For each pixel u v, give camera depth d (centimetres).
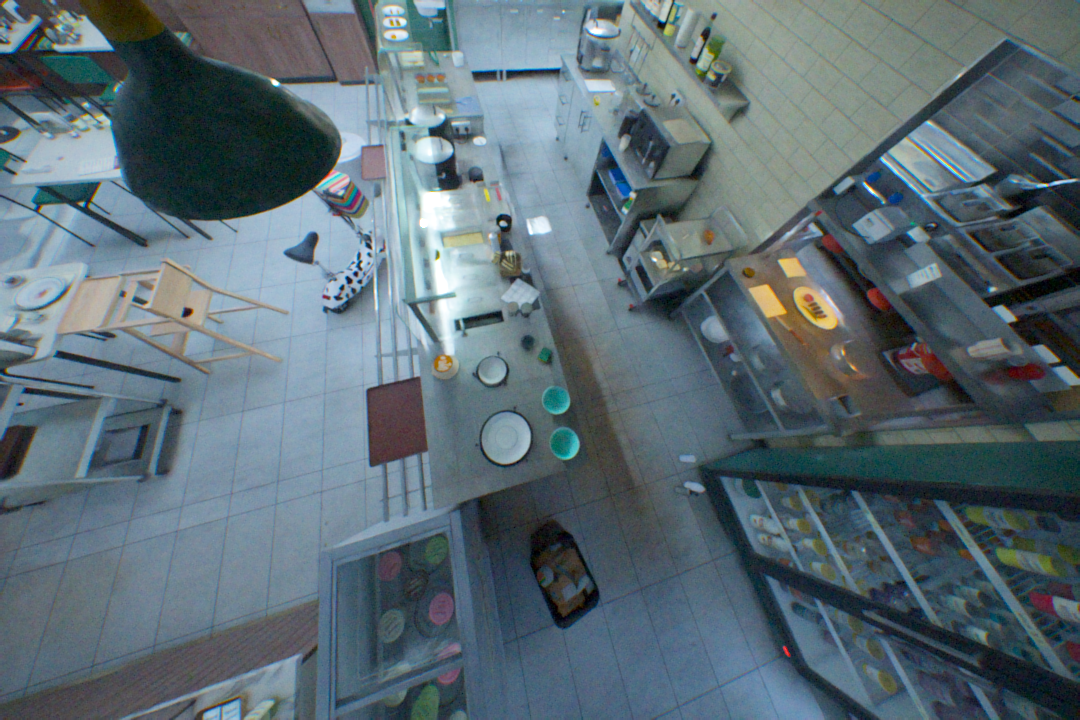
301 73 386.4
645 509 215.1
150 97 33.6
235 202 38.4
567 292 290.5
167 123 34.2
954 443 132.5
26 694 154.6
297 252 199.1
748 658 184.5
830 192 158.0
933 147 282.3
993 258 230.9
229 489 199.6
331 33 356.6
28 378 191.4
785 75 169.3
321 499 201.6
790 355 177.5
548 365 162.1
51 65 256.3
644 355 268.1
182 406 218.9
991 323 128.2
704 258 255.3
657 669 178.9
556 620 149.5
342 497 203.0
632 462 228.2
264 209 40.2
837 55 146.0
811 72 157.4
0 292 169.8
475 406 149.5
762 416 228.9
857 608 132.6
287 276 272.5
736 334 220.4
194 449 207.8
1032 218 241.5
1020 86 246.0
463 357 160.0
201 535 188.1
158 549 183.5
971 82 116.8
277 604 177.3
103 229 277.6
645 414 245.0
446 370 148.7
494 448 141.4
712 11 203.7
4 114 330.1
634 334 276.5
